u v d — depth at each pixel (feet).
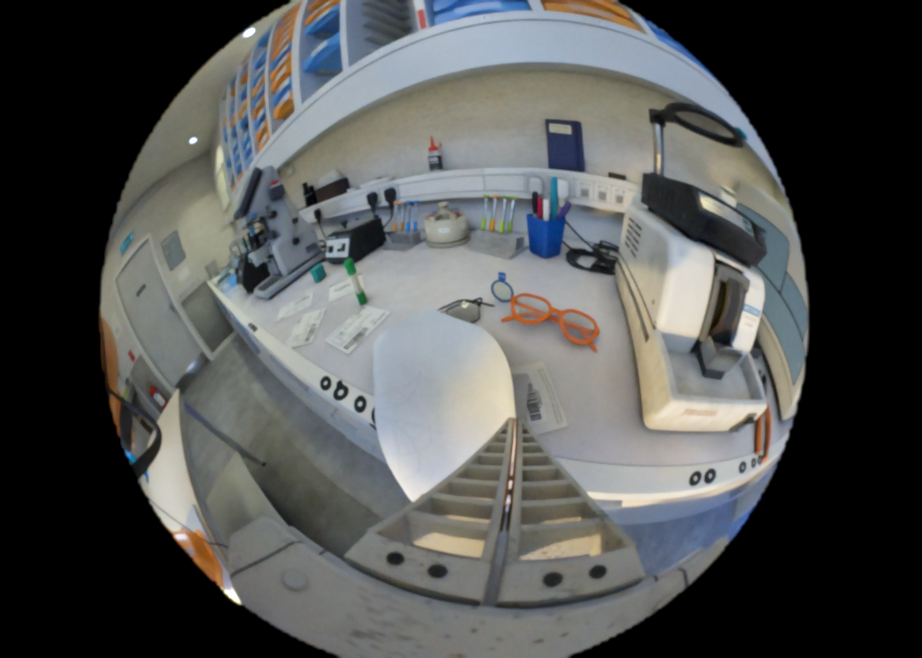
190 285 4.392
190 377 4.532
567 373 0.740
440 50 0.546
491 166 1.686
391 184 1.950
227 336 6.559
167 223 2.437
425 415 0.643
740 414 0.200
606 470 0.434
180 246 3.479
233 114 1.015
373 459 3.189
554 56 0.412
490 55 0.518
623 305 0.977
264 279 2.080
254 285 1.956
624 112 0.817
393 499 2.612
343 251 1.778
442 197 1.859
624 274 0.953
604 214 1.477
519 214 1.850
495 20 0.317
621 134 0.972
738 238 0.236
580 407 0.624
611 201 1.249
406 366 0.759
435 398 0.676
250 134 1.217
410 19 0.615
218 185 3.928
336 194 2.272
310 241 1.949
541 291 1.161
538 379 0.725
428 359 0.777
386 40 0.660
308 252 1.960
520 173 1.456
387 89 0.789
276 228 1.593
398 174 2.063
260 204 1.336
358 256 1.869
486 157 1.644
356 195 2.183
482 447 0.326
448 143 1.666
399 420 0.629
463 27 0.397
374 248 2.107
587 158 1.271
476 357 0.679
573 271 1.297
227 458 2.643
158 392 2.382
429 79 0.710
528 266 1.398
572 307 1.024
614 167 1.198
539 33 0.324
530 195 1.541
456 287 1.290
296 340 1.091
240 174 1.811
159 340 2.913
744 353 0.304
